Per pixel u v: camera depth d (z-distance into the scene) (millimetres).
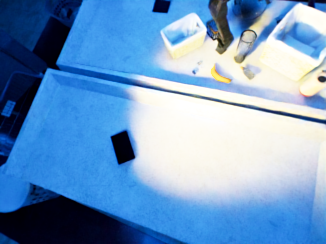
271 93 1076
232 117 1046
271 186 966
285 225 916
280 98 1061
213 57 1191
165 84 1117
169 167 1077
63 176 1176
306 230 897
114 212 1070
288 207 931
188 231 983
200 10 1291
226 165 1027
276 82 1086
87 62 1352
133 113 1195
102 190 1112
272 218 932
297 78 1034
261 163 999
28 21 2745
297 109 957
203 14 1279
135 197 1070
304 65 937
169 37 1181
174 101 1102
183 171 1058
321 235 848
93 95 1277
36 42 2619
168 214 1019
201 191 1017
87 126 1230
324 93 1027
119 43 1343
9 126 2361
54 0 2492
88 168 1160
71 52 1345
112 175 1123
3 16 2864
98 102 1258
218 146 1057
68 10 2480
